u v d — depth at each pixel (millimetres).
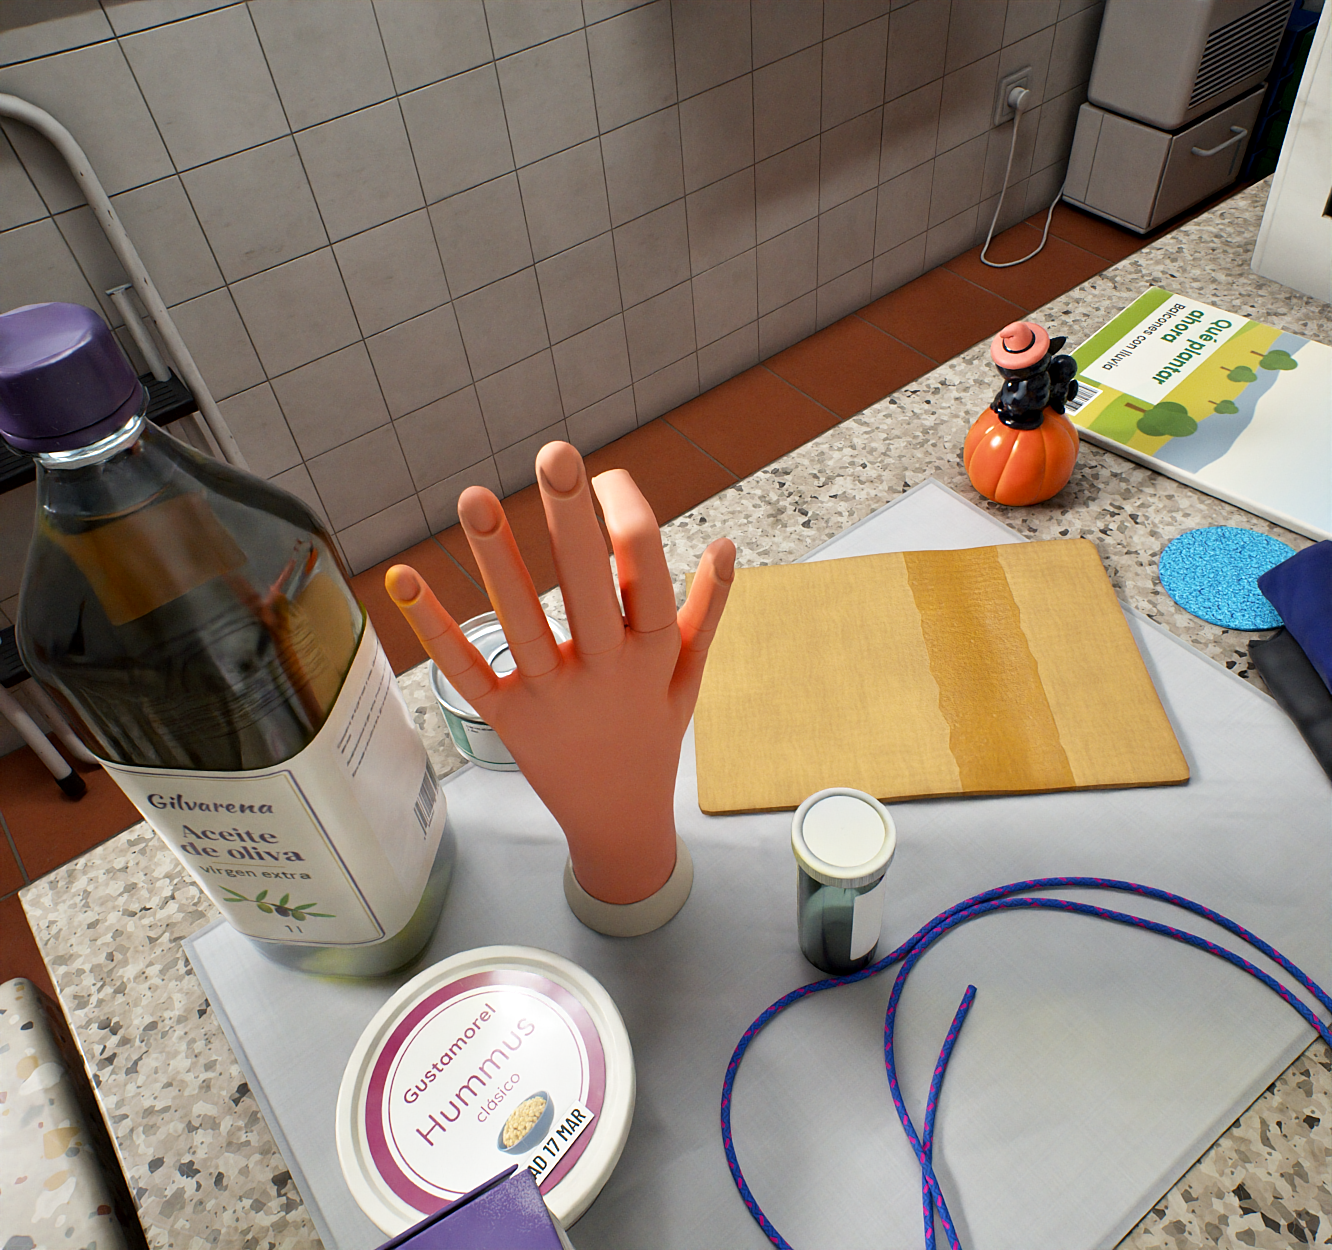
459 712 486
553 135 1668
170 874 492
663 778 409
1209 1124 393
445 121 1555
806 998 431
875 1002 428
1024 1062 410
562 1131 362
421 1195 354
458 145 1586
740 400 2156
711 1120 405
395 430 1793
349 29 1416
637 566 343
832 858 379
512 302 1788
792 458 646
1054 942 439
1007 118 2260
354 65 1443
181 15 1302
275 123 1424
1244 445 611
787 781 492
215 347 1539
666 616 354
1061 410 580
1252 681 516
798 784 491
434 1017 391
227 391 1585
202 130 1379
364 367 1693
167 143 1365
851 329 2282
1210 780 482
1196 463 605
